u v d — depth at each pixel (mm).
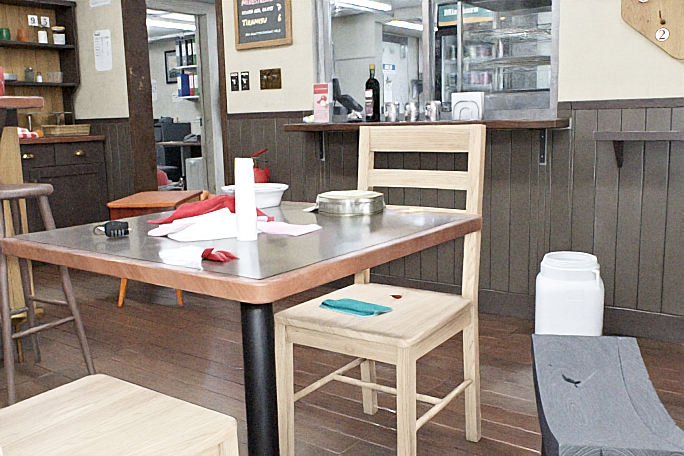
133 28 4687
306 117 3704
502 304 3252
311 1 3693
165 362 2737
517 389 2378
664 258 2784
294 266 1025
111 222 1324
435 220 1443
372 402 2199
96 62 4926
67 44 5029
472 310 1901
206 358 2772
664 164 2730
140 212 3498
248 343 1450
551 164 3011
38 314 2793
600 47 2822
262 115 4004
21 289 2882
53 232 1414
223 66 4140
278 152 3975
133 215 3502
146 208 3492
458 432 2066
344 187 3721
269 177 4041
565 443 1183
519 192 3119
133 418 1183
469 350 1938
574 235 2995
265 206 1719
